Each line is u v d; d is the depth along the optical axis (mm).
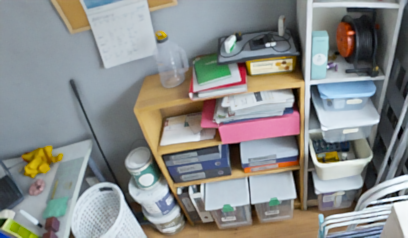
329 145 1929
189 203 1838
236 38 1283
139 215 2071
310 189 2182
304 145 1693
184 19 1223
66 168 1420
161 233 2039
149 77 1372
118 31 1123
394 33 1216
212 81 1264
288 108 1497
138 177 1590
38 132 1403
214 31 1323
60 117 1385
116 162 1814
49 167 1424
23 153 1480
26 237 1059
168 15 1178
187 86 1317
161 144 1497
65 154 1486
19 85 1159
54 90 1245
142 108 1235
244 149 1721
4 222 993
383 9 1261
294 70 1398
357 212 1328
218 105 1449
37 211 1246
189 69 1401
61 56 1123
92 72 1258
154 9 1115
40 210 1251
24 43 1026
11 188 1303
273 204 1832
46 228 1137
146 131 1344
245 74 1301
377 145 1962
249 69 1319
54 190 1318
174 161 1580
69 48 1109
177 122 1593
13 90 1169
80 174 1412
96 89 1346
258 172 1791
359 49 1295
